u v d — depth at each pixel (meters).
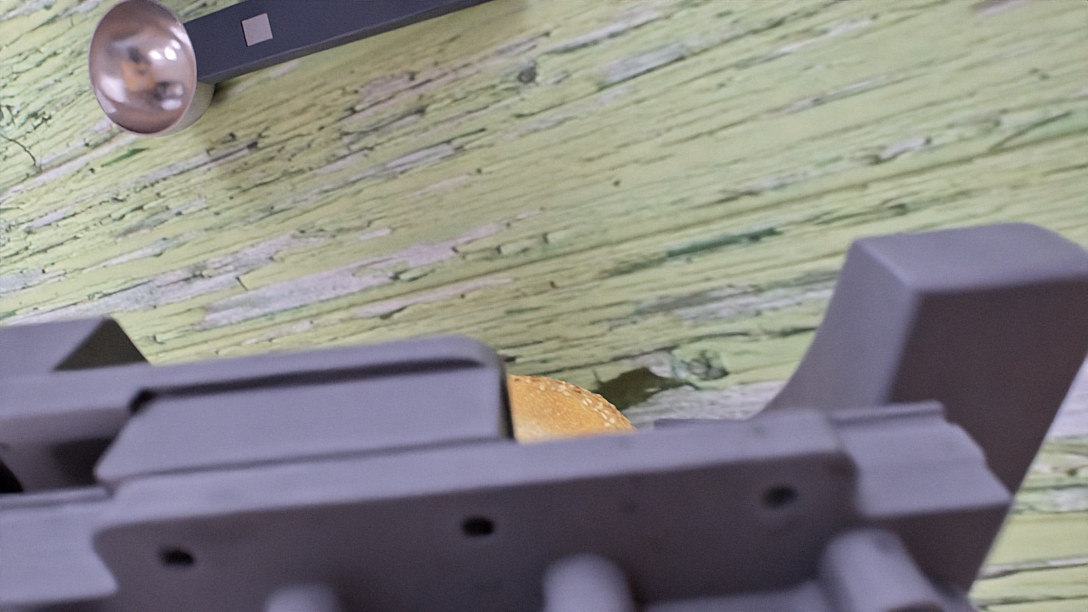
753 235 0.160
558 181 0.176
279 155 0.208
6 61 0.245
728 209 0.161
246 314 0.226
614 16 0.162
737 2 0.151
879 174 0.148
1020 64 0.135
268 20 0.181
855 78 0.146
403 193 0.194
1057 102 0.134
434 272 0.195
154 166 0.228
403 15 0.171
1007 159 0.139
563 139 0.173
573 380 0.186
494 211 0.184
